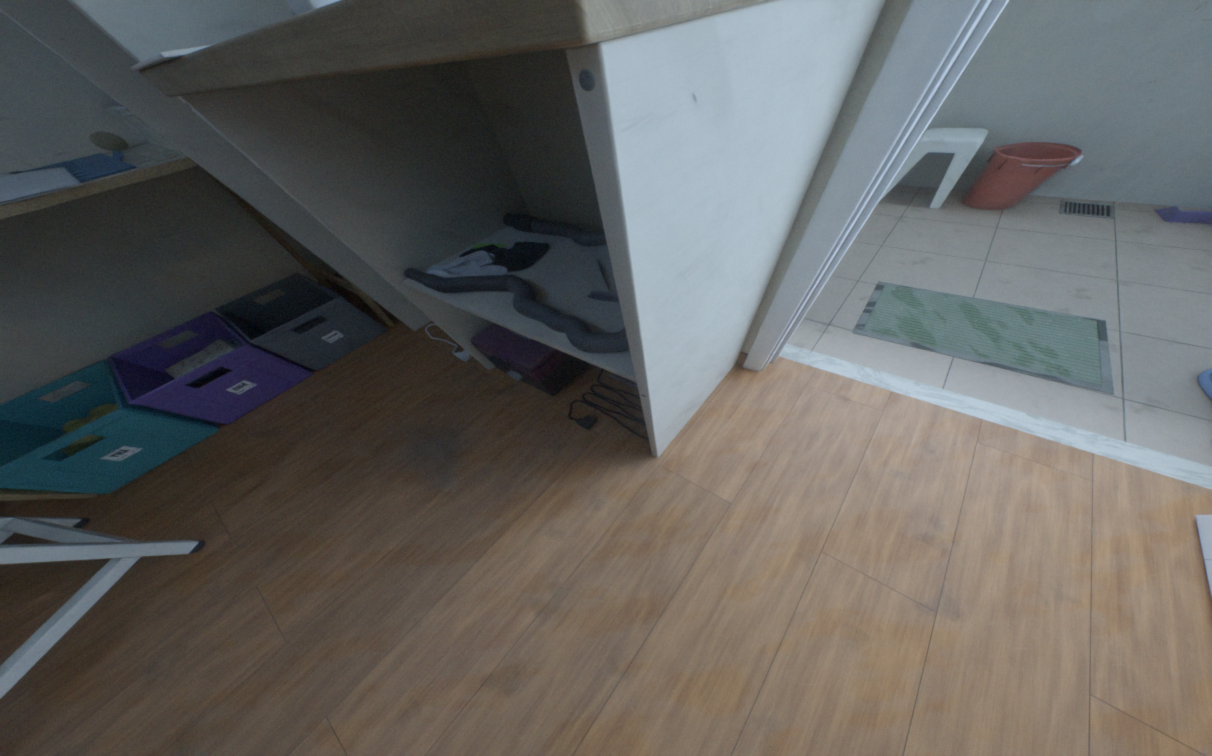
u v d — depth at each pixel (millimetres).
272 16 426
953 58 328
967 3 290
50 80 882
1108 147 1233
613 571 674
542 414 964
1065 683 501
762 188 334
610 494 781
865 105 377
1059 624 545
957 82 1289
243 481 934
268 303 1300
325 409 1087
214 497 910
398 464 909
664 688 551
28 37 835
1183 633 521
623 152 157
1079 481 681
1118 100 1140
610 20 113
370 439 980
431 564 725
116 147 960
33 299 1036
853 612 586
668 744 509
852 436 805
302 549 783
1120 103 1143
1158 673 497
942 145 1308
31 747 599
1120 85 1114
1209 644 510
